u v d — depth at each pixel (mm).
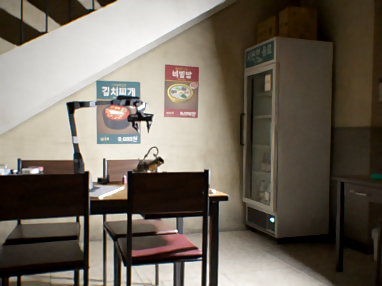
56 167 2502
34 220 3606
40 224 2414
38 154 3599
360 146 3518
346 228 3683
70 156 3688
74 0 3654
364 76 3478
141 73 3874
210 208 2003
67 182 1656
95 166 3763
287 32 3715
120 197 1861
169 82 3964
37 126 3588
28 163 2462
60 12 3619
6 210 1577
